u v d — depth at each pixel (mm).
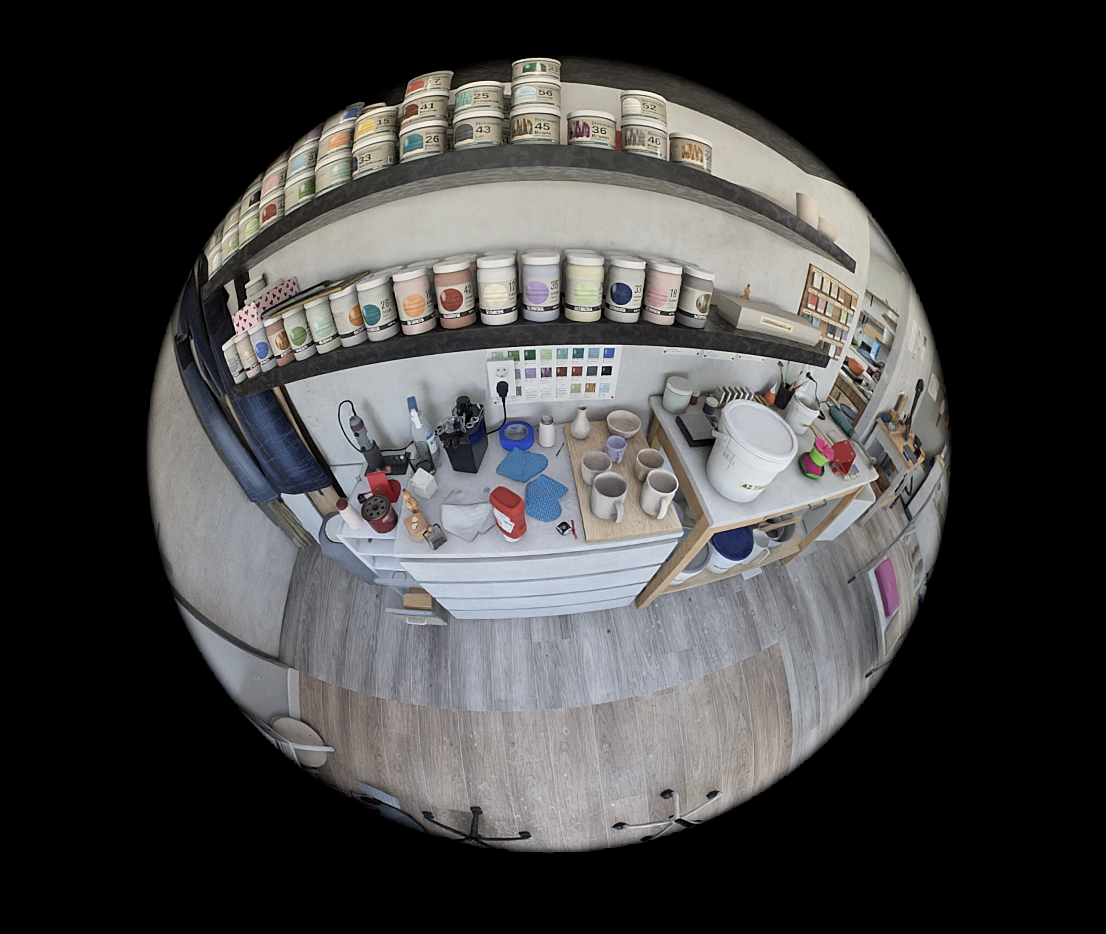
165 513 320
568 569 840
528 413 1059
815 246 408
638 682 1027
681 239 644
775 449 570
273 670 674
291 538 1358
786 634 1054
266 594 976
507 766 732
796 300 748
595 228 629
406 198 502
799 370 982
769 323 624
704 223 599
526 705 966
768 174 411
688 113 309
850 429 873
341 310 486
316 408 917
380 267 629
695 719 843
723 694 908
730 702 866
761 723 715
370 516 768
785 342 632
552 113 260
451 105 251
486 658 1120
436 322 588
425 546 737
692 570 1028
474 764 724
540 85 194
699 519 770
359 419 854
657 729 841
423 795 518
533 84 191
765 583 1301
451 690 992
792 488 718
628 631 1211
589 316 575
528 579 896
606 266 583
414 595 1125
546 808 546
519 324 573
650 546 794
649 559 862
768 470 570
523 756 777
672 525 766
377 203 452
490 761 745
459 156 306
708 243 645
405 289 485
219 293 384
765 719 725
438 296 522
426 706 915
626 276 515
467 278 510
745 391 957
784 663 934
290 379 556
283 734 369
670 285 528
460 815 452
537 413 1063
